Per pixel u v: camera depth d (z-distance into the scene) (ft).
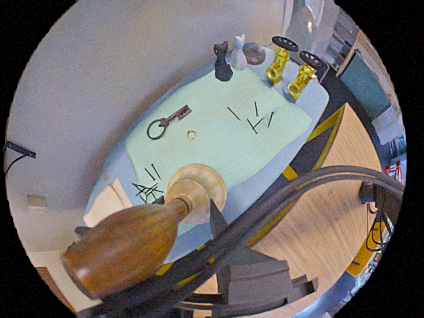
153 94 1.218
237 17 0.845
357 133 0.576
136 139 1.023
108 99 0.857
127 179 0.958
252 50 0.932
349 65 1.954
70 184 0.988
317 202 0.599
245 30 1.098
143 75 0.948
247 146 0.836
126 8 0.283
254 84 0.934
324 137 3.227
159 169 0.917
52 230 0.786
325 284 0.321
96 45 0.395
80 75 0.473
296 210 0.627
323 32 1.448
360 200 0.456
